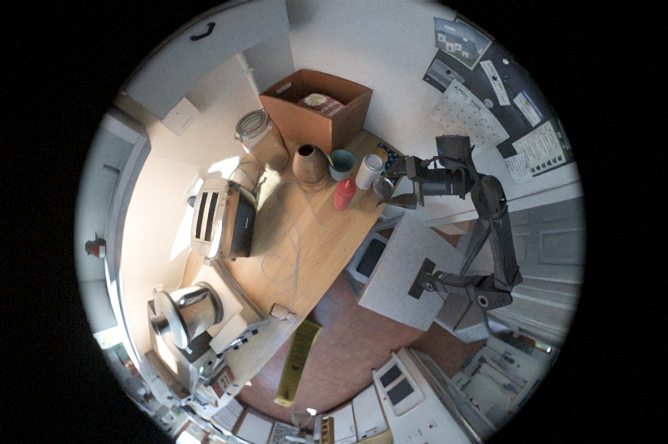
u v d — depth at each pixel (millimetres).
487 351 1087
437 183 234
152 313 225
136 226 181
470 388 779
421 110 292
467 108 161
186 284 501
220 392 310
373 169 368
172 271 428
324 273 508
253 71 234
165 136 159
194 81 80
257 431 708
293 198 520
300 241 513
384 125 457
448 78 128
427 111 280
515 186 192
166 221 318
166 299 201
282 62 271
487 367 819
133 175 73
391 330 1365
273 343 492
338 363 1342
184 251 477
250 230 484
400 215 637
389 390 882
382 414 703
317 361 1344
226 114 306
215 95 211
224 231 341
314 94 340
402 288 573
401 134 445
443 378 757
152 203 227
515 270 123
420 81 198
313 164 355
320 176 405
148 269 271
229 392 460
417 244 583
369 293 573
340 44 179
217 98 226
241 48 84
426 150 429
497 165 218
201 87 148
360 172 423
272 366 1332
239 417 825
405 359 1160
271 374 1323
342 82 331
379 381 1158
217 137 346
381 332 1365
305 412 1268
